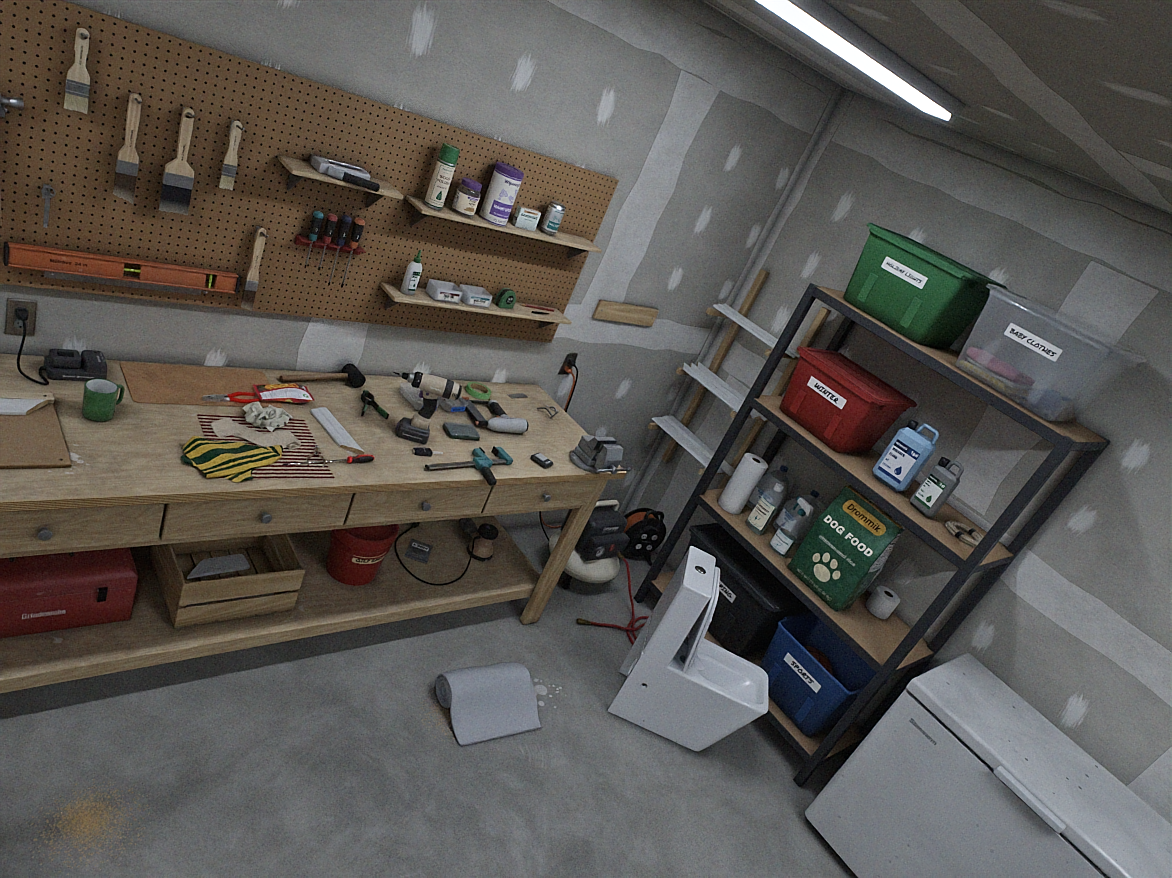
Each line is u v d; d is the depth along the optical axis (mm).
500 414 3139
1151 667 2824
